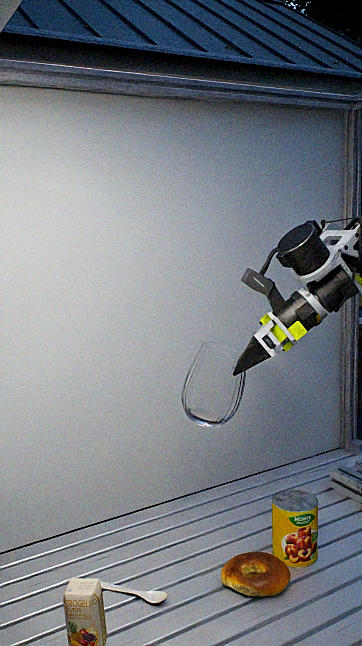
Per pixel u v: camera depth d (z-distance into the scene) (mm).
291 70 4196
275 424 1272
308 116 1199
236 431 1219
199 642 758
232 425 1211
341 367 1347
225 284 1152
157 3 4883
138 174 1024
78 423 1032
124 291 1041
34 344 971
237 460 1231
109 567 941
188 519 1078
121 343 1053
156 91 987
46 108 927
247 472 1250
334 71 4287
